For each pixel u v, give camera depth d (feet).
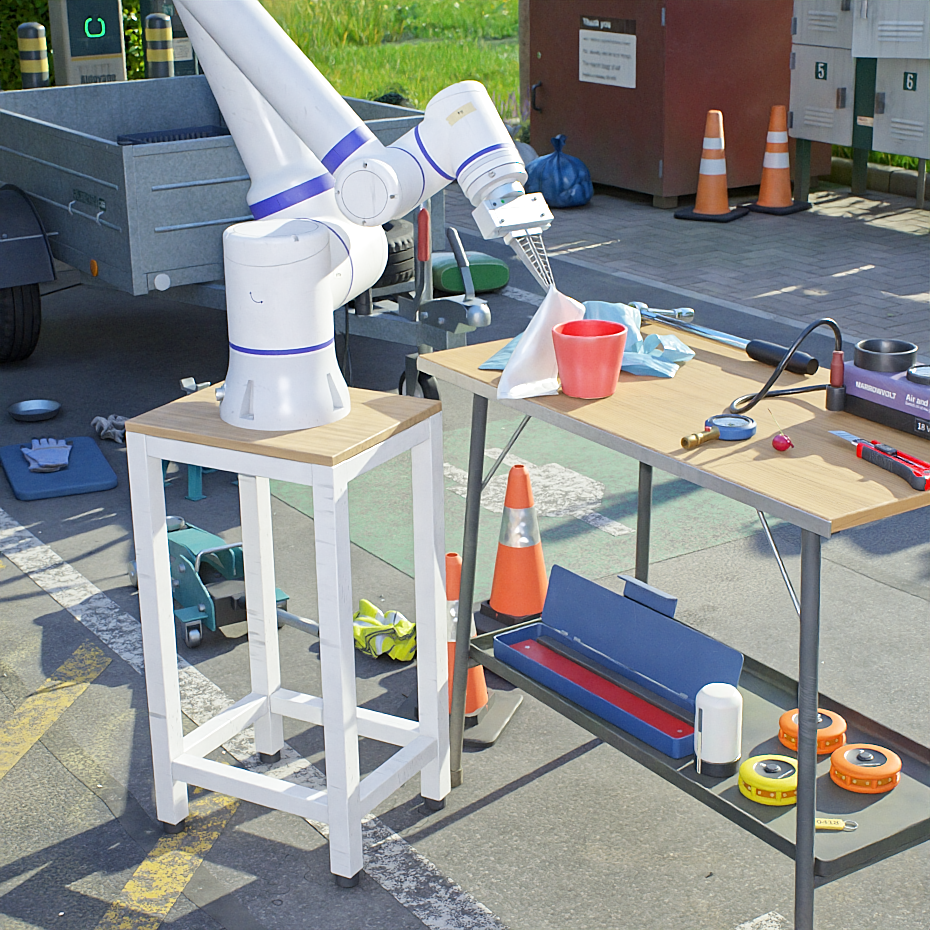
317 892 8.972
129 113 21.355
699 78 26.034
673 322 9.457
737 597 12.476
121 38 25.605
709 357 9.106
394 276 16.201
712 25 25.909
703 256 23.250
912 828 7.826
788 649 11.639
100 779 10.122
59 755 10.406
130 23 30.318
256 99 8.944
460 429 16.285
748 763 8.315
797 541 13.474
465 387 8.904
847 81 25.207
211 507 14.419
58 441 15.652
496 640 9.684
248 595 9.949
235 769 9.272
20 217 17.994
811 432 7.887
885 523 13.811
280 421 8.617
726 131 26.585
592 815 9.654
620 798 9.824
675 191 26.346
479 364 9.052
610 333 8.556
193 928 8.683
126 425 8.821
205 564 12.335
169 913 8.811
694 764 8.502
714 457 7.580
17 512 14.383
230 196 16.872
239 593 11.770
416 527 9.225
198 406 9.042
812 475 7.337
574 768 10.159
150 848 9.398
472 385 8.844
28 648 11.855
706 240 24.246
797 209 26.026
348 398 8.889
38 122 17.902
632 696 9.110
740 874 9.063
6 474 15.160
